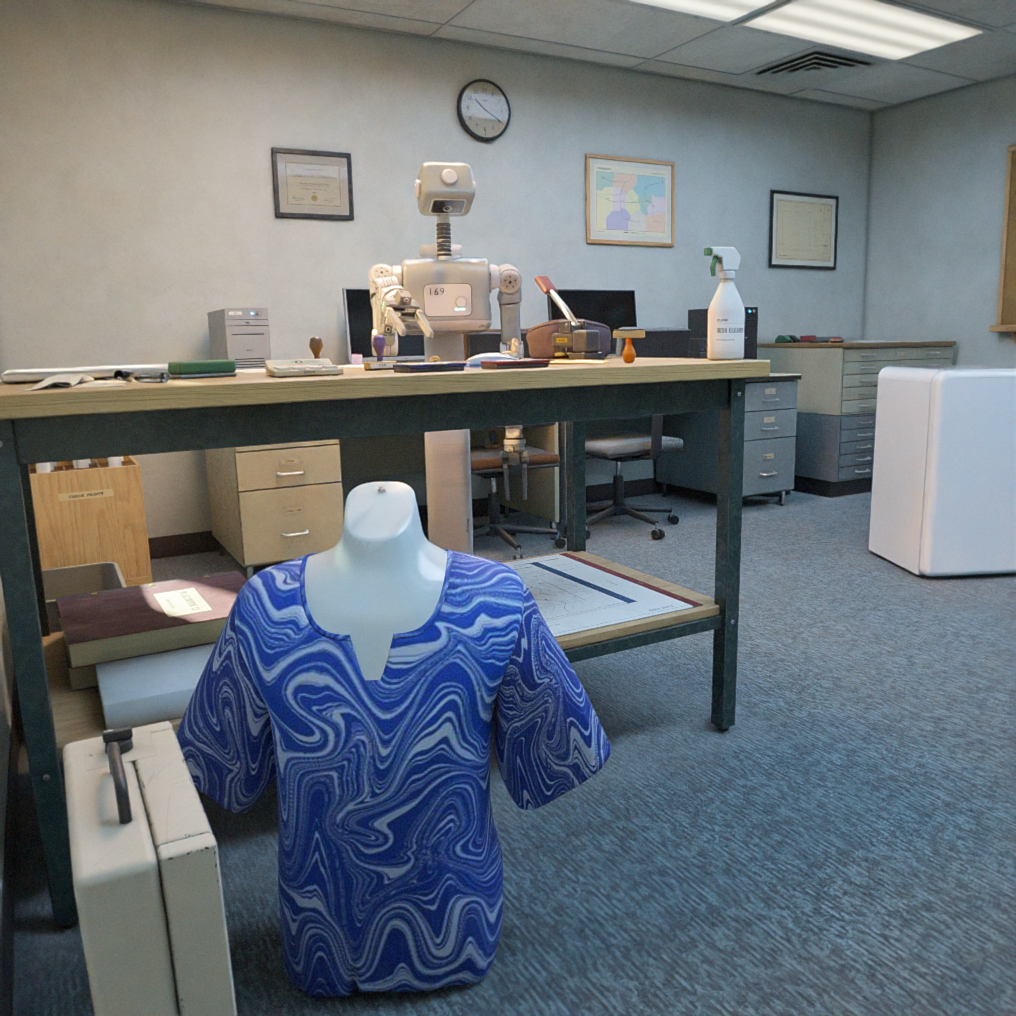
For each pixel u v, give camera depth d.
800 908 1.442
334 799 1.173
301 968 1.256
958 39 4.263
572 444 2.542
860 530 4.214
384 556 1.187
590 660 2.599
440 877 1.216
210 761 1.247
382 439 4.295
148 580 3.511
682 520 4.536
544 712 1.234
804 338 5.478
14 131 3.420
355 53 4.029
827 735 2.071
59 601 1.853
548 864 1.588
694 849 1.623
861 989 1.253
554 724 1.241
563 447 4.097
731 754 1.991
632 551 3.906
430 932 1.228
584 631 1.896
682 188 5.063
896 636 2.733
